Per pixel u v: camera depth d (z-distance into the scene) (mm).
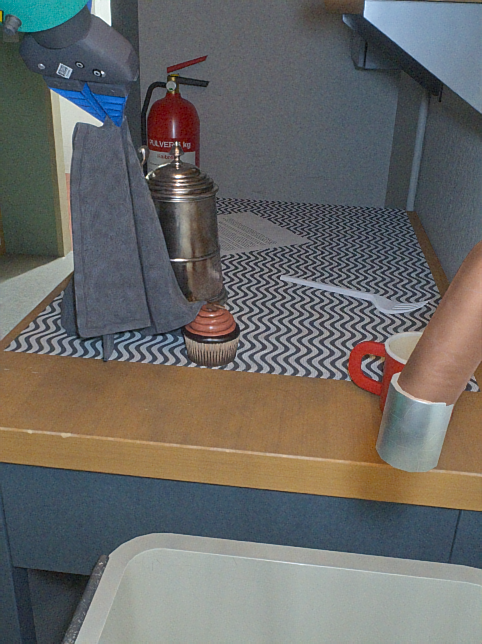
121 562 558
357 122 1908
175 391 662
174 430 599
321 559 569
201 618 595
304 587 572
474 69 480
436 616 566
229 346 703
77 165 617
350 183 1983
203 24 1847
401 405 232
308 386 681
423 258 1066
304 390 673
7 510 661
